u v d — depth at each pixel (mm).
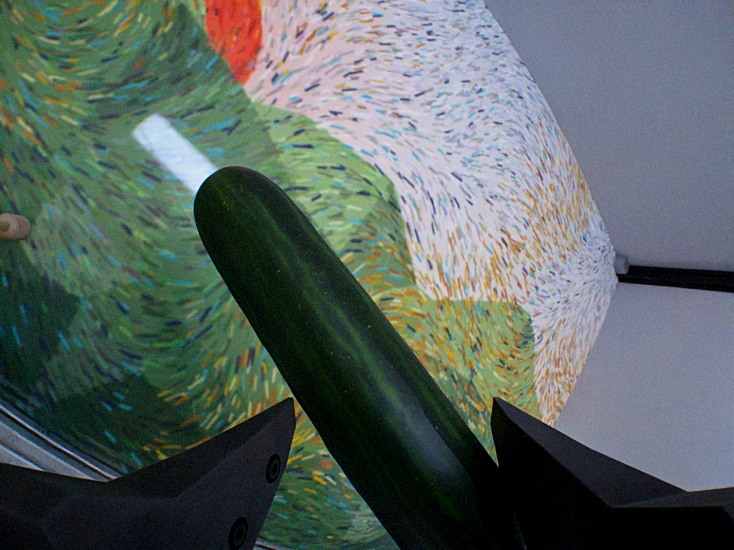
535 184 503
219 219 104
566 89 467
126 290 263
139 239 265
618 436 492
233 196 102
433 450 79
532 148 496
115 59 236
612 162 512
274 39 301
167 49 256
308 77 322
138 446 272
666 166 441
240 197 102
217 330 303
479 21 429
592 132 496
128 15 234
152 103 257
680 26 286
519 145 479
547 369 560
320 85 329
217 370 305
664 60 330
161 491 53
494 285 470
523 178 487
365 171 361
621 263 646
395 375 86
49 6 200
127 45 238
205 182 111
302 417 349
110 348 258
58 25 207
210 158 287
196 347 295
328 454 367
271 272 96
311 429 355
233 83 288
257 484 79
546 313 541
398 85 372
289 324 94
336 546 384
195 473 60
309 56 320
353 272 364
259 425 85
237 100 292
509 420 84
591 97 448
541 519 64
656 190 486
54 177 225
